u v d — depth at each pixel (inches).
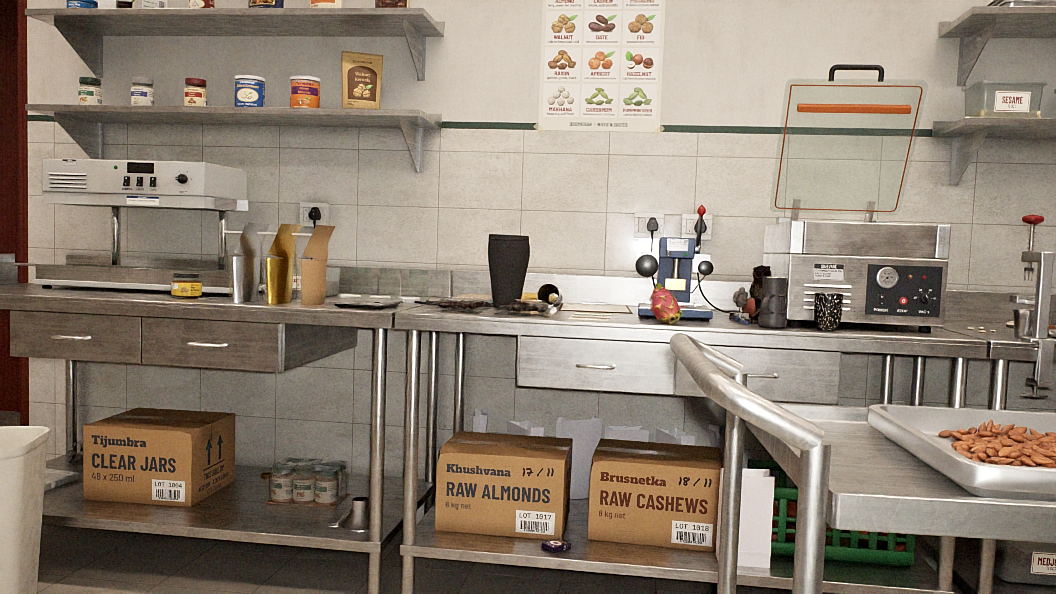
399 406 118.52
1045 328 81.08
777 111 109.07
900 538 90.09
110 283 104.21
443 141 115.26
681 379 85.82
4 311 146.68
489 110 114.16
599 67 111.71
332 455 120.34
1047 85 104.49
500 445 99.76
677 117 110.83
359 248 117.85
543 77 112.80
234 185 109.22
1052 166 104.97
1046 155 104.98
